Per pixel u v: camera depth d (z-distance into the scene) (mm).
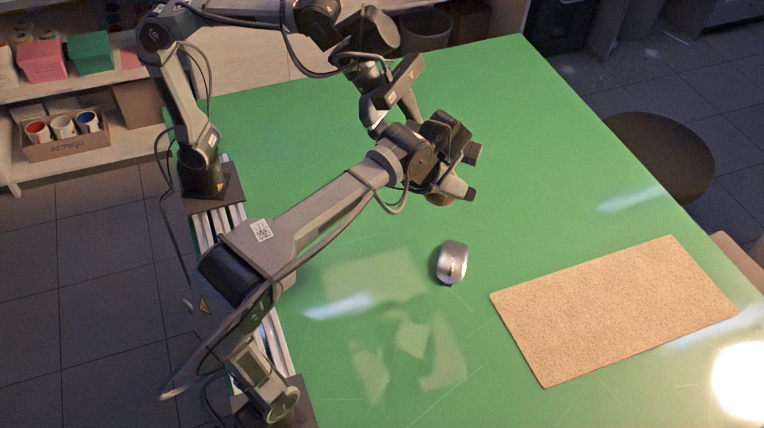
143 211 2441
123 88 2450
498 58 1706
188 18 949
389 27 922
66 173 2510
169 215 2432
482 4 2985
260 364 770
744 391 1075
